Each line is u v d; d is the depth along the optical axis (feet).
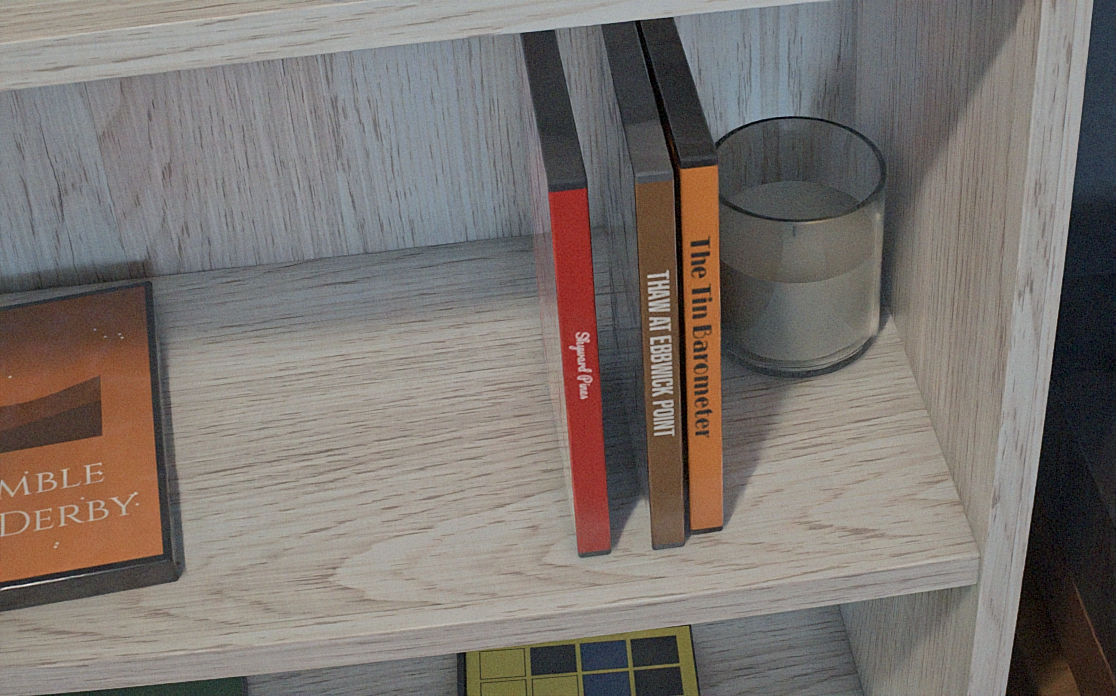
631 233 2.320
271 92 2.922
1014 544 2.492
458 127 3.000
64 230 3.022
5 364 2.860
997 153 2.243
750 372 2.837
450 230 3.114
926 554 2.522
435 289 3.032
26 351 2.883
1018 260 2.207
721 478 2.517
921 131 2.608
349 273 3.076
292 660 2.474
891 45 2.729
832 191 2.884
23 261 3.048
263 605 2.507
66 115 2.900
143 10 1.931
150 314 2.942
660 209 2.223
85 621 2.493
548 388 2.831
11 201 2.978
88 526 2.574
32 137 2.915
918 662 2.982
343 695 3.546
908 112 2.672
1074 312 3.492
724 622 3.650
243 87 2.911
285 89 2.922
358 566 2.558
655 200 2.215
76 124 2.911
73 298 2.984
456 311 2.986
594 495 2.482
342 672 3.593
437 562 2.558
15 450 2.704
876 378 2.811
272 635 2.464
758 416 2.759
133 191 2.996
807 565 2.519
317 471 2.711
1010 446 2.383
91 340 2.898
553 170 2.204
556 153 2.231
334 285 3.053
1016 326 2.265
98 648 2.454
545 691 3.476
